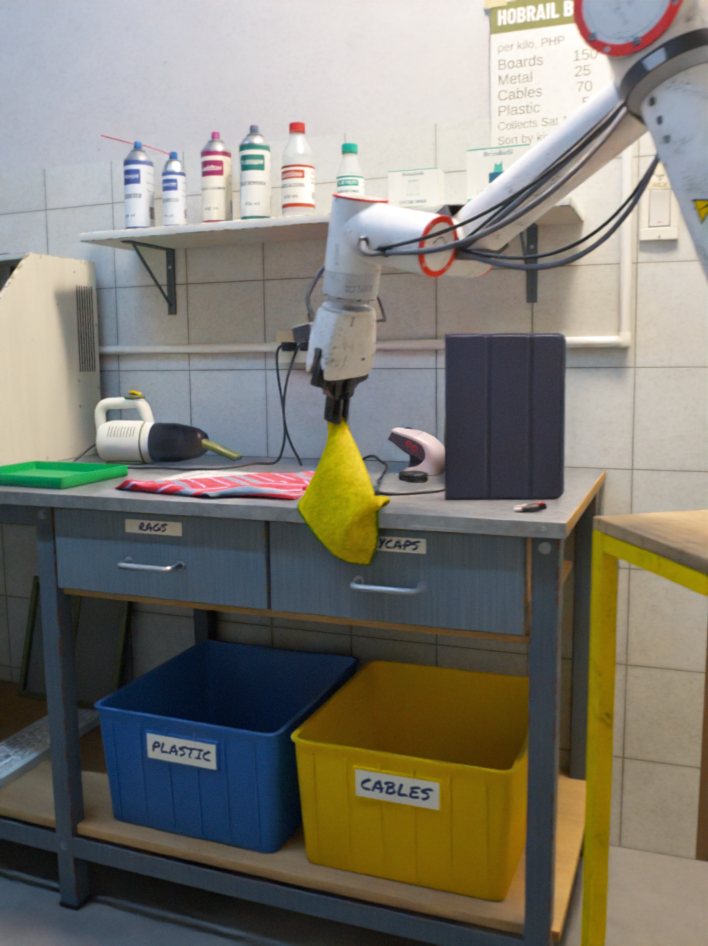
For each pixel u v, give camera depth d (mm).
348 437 1292
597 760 1071
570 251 1701
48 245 2146
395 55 1783
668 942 1496
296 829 1581
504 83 1705
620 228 1662
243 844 1513
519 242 1734
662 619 1717
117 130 2041
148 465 1865
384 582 1298
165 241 1887
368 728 1767
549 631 1222
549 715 1235
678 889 1649
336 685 1705
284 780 1504
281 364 1953
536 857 1267
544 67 1675
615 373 1697
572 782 1742
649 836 1775
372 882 1415
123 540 1461
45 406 1916
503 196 1126
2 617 2340
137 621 2178
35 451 1891
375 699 1802
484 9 1708
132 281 2069
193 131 1969
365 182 1834
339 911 1401
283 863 1473
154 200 1955
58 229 2130
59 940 1522
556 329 1728
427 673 1765
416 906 1364
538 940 1280
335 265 1200
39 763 1845
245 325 1975
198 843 1536
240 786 1494
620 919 1564
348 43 1816
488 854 1345
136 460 1874
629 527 985
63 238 2127
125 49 2009
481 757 1734
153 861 1527
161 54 1977
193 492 1420
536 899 1274
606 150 1049
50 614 1544
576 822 1590
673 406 1665
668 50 812
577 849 1501
